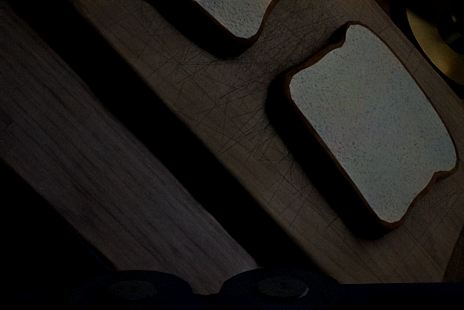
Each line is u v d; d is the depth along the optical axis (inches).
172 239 13.34
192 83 14.24
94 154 13.14
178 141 14.00
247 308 4.38
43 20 13.74
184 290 4.67
